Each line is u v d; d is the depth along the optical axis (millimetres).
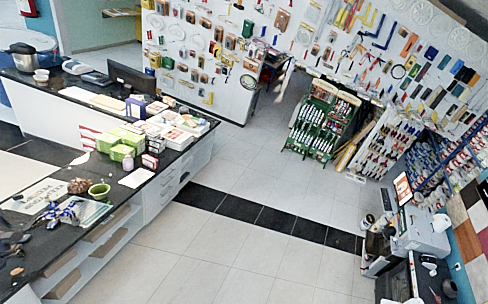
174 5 3332
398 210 3536
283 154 4670
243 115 4473
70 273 1973
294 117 5187
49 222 1655
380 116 4896
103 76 2787
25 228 1589
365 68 3915
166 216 2870
